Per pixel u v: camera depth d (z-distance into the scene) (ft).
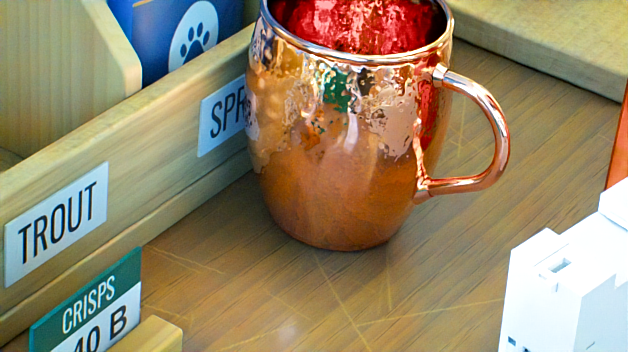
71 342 2.034
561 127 2.930
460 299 2.471
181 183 2.490
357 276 2.478
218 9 2.583
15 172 2.165
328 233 2.475
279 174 2.431
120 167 2.333
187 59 2.553
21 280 2.209
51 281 2.277
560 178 2.791
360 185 2.410
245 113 2.468
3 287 2.179
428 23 2.568
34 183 2.168
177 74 2.433
